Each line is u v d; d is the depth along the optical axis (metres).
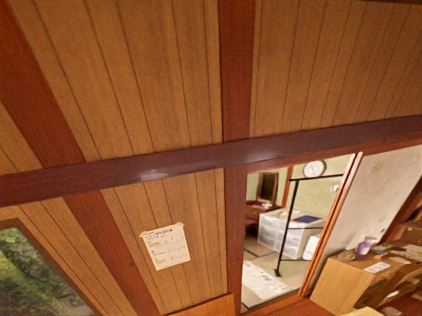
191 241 0.944
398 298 1.790
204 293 1.243
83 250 0.767
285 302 1.945
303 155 0.879
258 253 2.933
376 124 0.906
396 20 0.684
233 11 0.514
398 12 0.671
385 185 1.323
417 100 0.938
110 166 0.611
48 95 0.482
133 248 0.846
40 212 0.634
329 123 0.834
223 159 0.734
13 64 0.434
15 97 0.464
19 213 0.614
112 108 0.546
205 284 1.191
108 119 0.557
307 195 2.596
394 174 1.285
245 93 0.640
